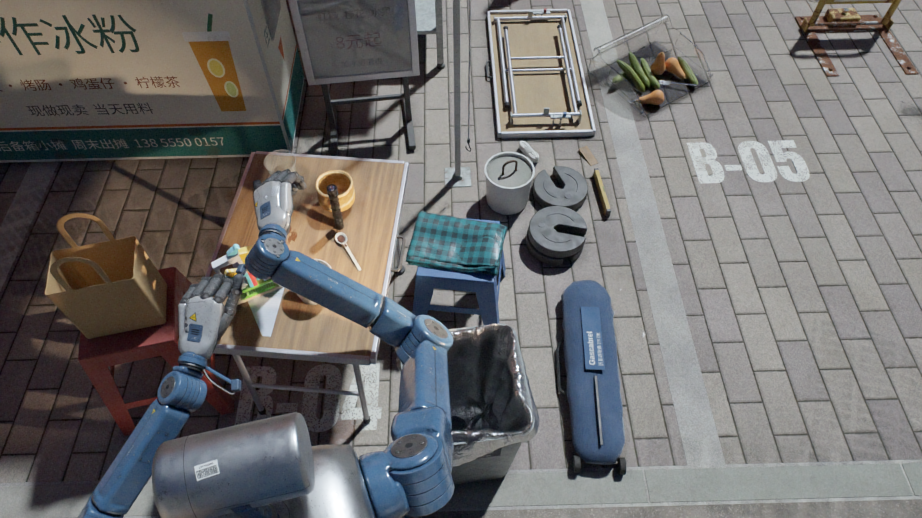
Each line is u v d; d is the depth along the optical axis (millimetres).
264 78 2509
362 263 1879
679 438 2127
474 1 3553
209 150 2811
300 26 2483
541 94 3080
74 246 1763
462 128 2979
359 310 1567
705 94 3094
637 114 3020
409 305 2434
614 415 2094
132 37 2350
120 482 1445
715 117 3002
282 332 1744
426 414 1275
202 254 2581
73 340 2364
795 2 3514
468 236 2168
